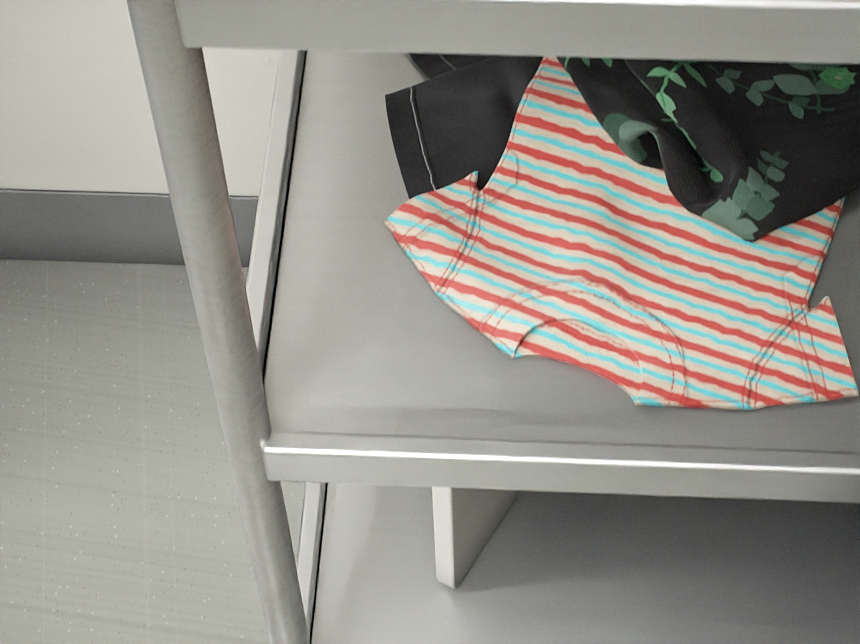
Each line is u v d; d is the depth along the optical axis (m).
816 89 1.070
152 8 0.678
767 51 0.679
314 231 1.038
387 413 0.966
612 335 0.988
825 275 1.012
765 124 1.045
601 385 0.973
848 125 1.049
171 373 1.585
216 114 1.485
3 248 1.646
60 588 1.467
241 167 1.539
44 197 1.582
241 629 1.443
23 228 1.620
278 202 1.036
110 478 1.525
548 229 1.023
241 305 0.845
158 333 1.610
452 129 1.072
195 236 0.793
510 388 0.973
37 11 1.399
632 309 0.995
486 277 1.002
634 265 1.009
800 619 1.252
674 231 1.021
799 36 0.672
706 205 1.006
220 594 1.461
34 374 1.588
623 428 0.957
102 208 1.590
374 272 1.020
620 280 1.001
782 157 1.027
